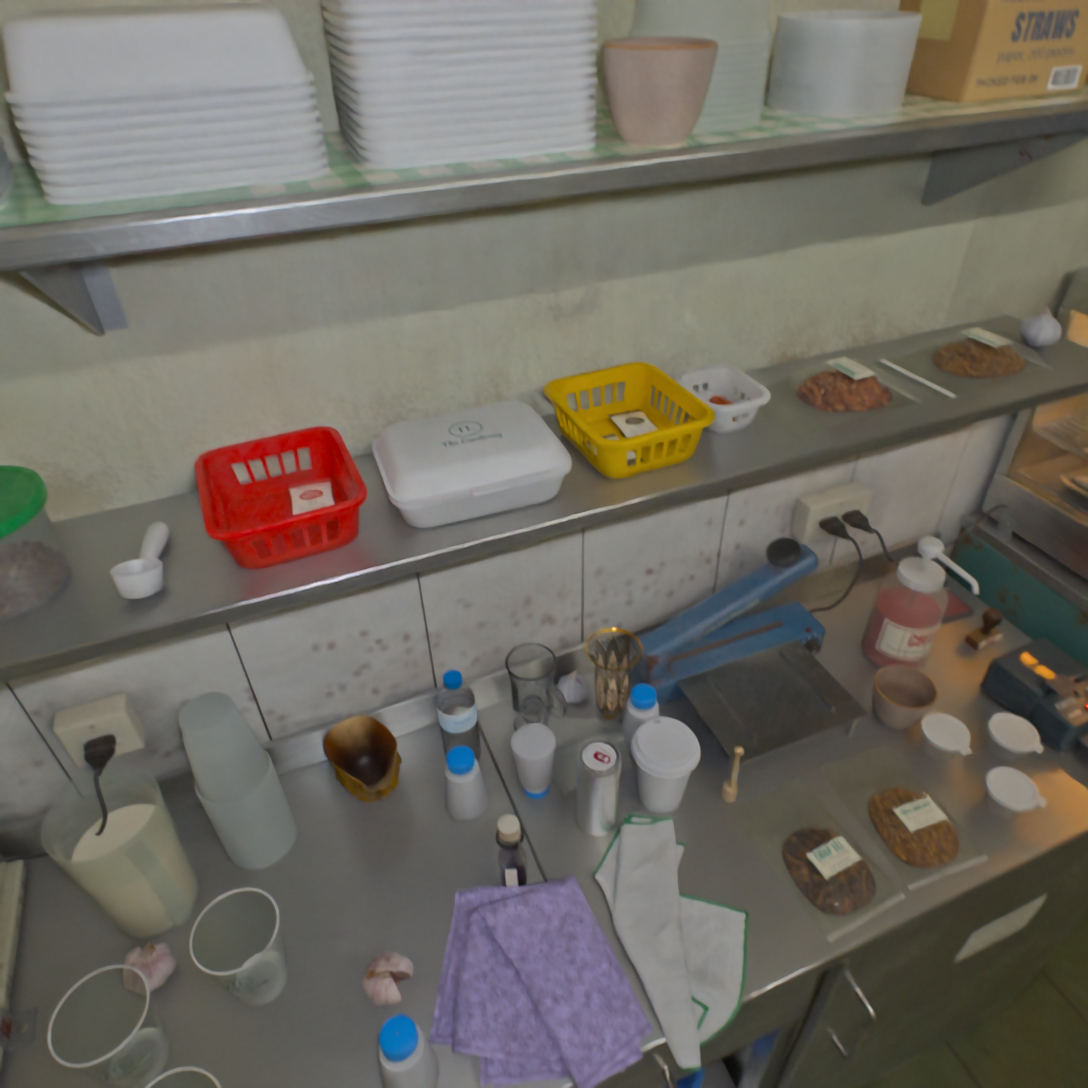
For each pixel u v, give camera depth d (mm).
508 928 922
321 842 1062
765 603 1377
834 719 1136
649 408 960
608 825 1043
